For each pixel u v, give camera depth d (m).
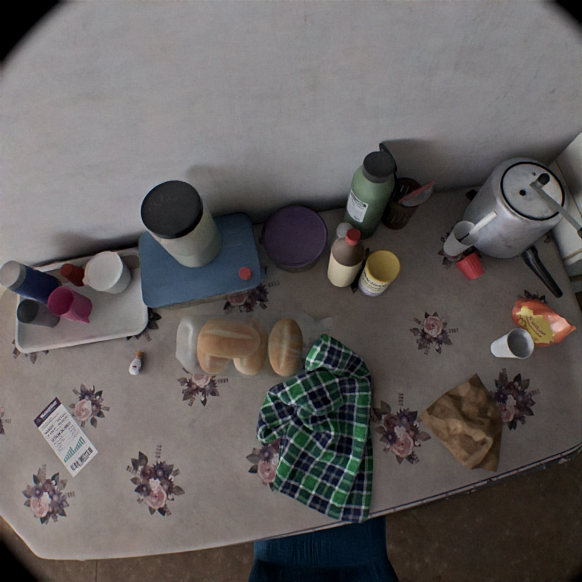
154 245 0.919
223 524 0.830
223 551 1.498
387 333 0.969
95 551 0.796
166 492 0.853
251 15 0.463
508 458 0.874
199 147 0.712
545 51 0.589
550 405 0.915
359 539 1.098
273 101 0.634
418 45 0.560
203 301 0.990
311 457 0.864
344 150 0.816
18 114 0.510
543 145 0.923
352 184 0.837
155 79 0.532
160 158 0.717
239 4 0.442
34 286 0.883
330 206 1.062
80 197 0.772
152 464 0.871
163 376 0.933
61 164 0.656
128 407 0.910
